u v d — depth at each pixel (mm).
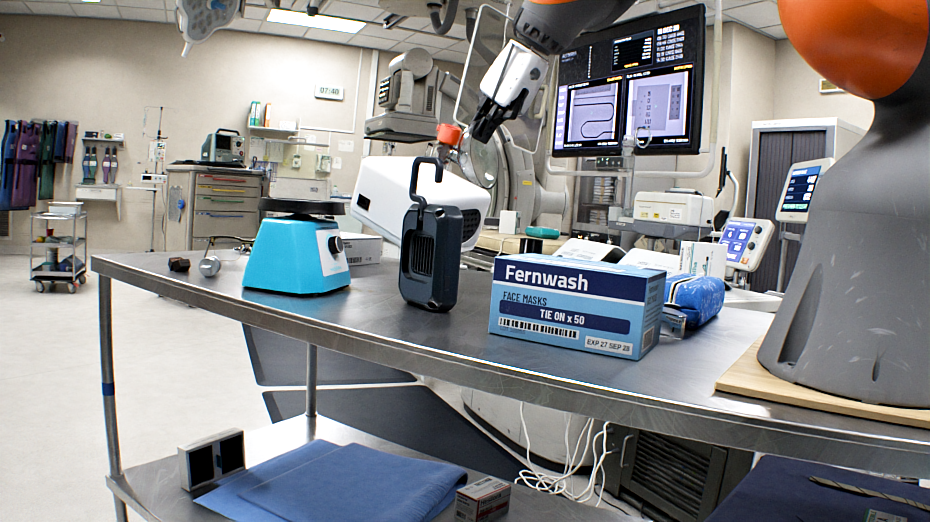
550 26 902
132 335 3414
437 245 732
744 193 5463
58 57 5965
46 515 1370
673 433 453
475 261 2764
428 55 4348
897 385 409
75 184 5949
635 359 574
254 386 2835
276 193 5923
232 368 3071
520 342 623
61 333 3193
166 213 4584
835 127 4315
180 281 786
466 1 4384
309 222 787
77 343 3057
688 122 2980
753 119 5431
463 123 3036
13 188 5482
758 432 418
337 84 7689
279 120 7398
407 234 790
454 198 875
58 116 6072
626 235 5660
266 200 787
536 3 899
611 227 2739
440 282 736
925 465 350
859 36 431
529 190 4805
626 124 3415
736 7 4803
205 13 3540
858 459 378
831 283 473
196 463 1019
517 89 937
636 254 2118
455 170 8627
